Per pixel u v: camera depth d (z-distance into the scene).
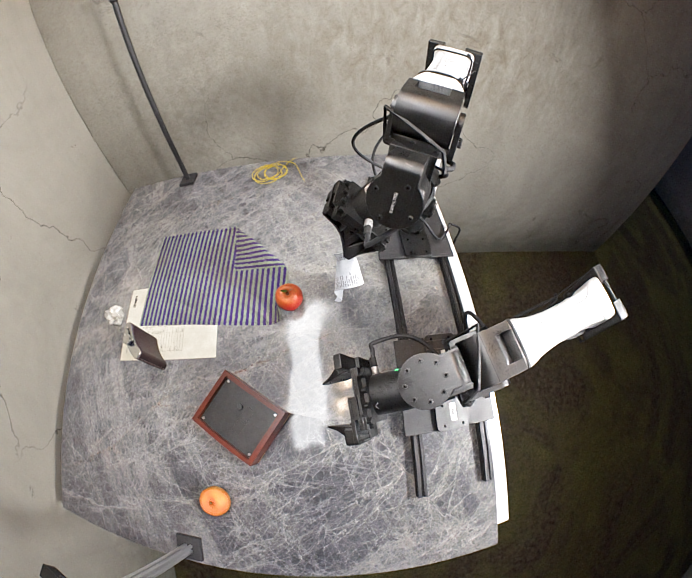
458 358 0.240
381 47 0.589
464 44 0.552
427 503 0.405
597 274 0.272
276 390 0.525
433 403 0.233
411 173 0.215
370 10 0.484
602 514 0.704
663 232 1.791
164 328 0.591
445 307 0.607
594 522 0.694
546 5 0.349
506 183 1.072
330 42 0.574
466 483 0.417
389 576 0.760
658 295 1.375
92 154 0.692
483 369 0.278
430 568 0.764
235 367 0.548
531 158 0.926
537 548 0.715
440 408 0.466
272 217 0.752
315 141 0.892
